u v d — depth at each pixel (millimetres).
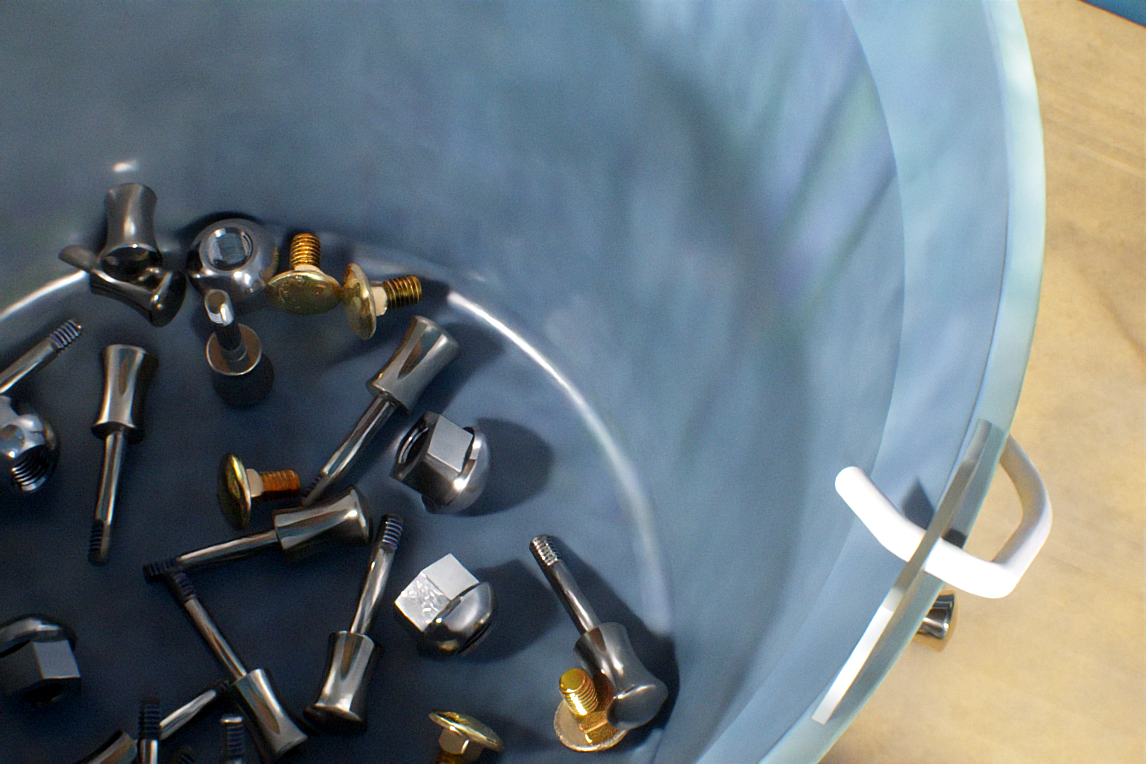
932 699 577
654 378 567
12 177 587
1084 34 668
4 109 569
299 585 585
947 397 364
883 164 416
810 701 330
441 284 621
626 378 583
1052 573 593
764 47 461
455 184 589
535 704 571
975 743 572
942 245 387
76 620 580
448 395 609
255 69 576
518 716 569
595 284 575
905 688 579
